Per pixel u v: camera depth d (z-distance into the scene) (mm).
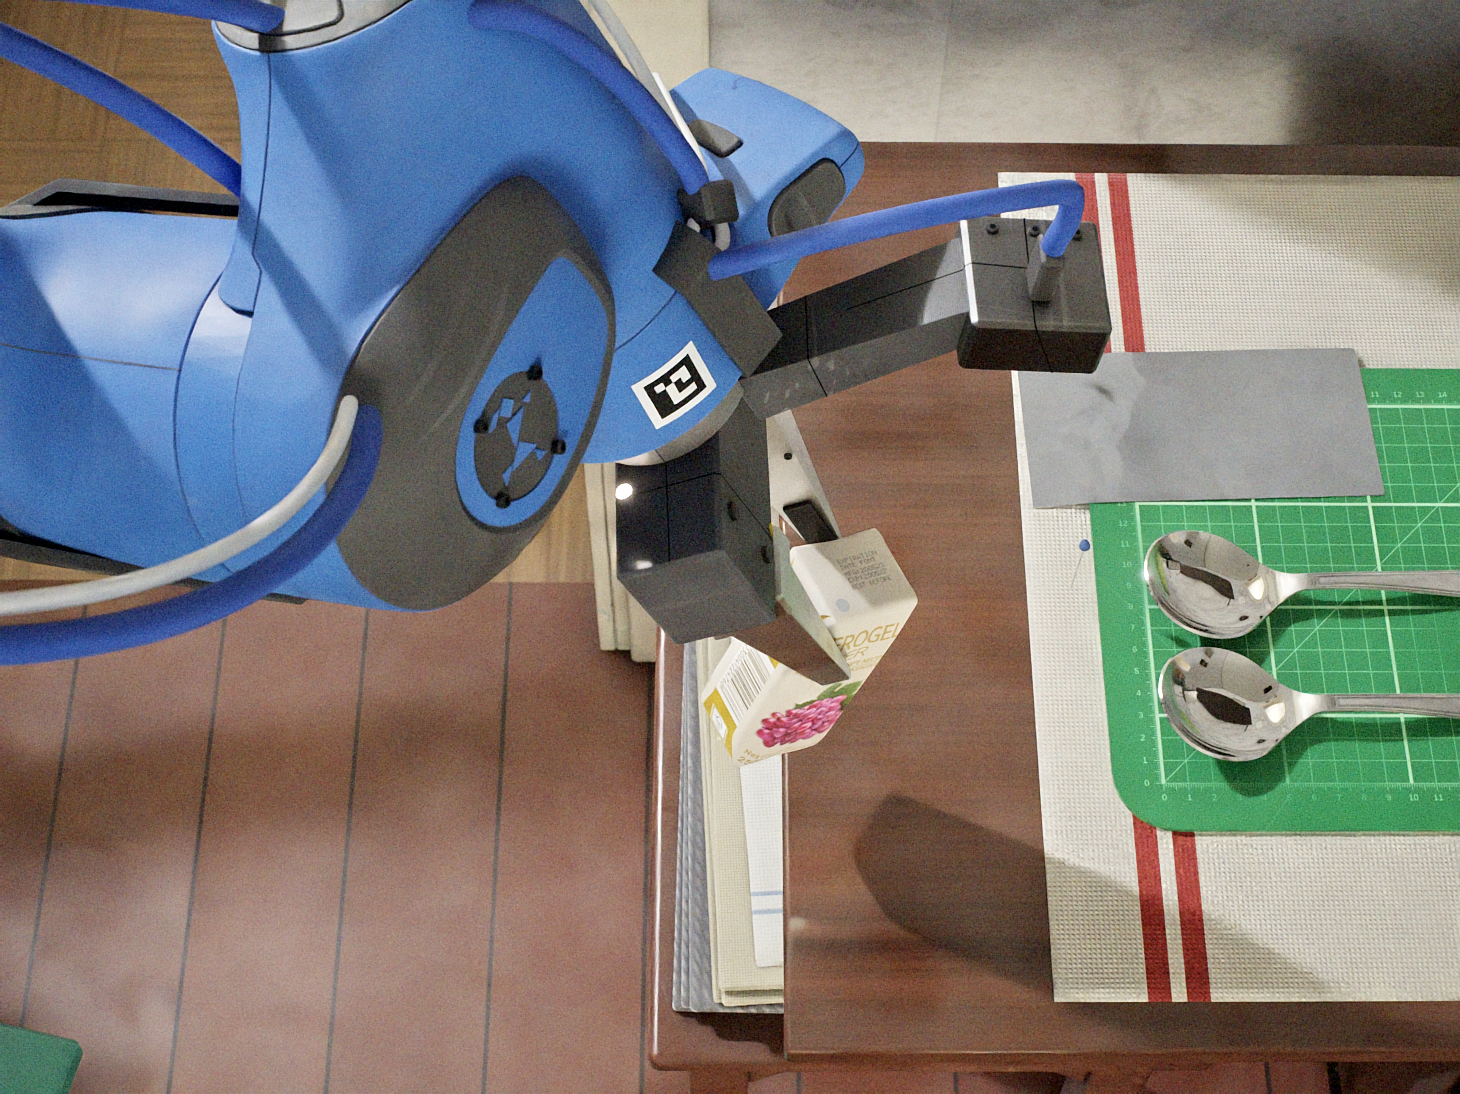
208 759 1789
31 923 1722
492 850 1754
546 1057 1676
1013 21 1232
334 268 568
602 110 620
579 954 1714
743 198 689
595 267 613
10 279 610
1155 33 1240
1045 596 997
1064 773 956
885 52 1253
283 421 564
